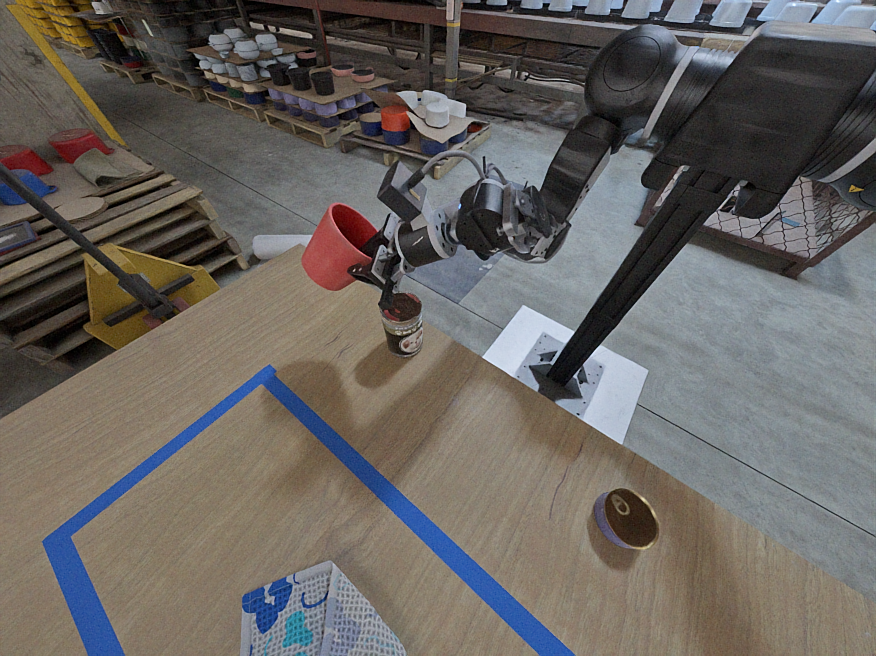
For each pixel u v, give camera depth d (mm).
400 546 395
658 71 349
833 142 302
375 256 347
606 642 341
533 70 3193
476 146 3002
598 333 678
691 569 382
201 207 1528
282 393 529
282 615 352
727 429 1273
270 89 3137
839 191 335
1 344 1211
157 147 3010
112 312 1377
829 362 1481
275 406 514
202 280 1623
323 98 2867
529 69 3226
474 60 3393
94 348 1513
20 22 1518
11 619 351
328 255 391
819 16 2541
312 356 577
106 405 514
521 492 435
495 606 359
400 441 479
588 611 357
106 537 400
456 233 309
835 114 285
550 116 3778
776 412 1320
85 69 4861
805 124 299
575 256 1980
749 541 400
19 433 484
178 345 591
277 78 3052
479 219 289
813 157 317
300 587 367
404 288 1788
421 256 335
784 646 340
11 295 1525
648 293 1771
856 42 260
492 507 423
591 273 1877
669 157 379
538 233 386
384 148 2693
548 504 425
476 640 342
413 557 388
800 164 318
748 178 348
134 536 400
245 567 381
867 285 1821
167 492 433
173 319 632
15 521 410
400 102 2629
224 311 647
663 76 350
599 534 404
